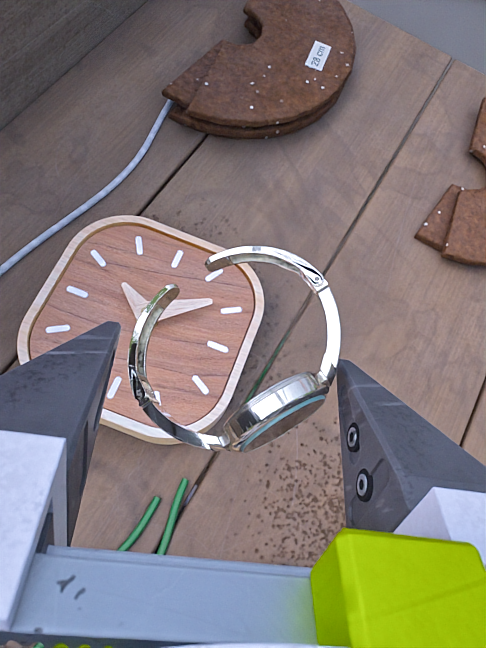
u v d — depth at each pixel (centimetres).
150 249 36.5
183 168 42.9
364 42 52.4
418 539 7.1
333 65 45.8
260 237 41.4
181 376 33.3
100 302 34.4
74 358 11.8
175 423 14.0
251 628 6.9
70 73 44.9
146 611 6.8
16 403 9.8
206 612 7.0
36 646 28.4
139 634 6.6
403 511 10.1
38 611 6.5
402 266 42.5
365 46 52.2
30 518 7.0
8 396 9.9
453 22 62.6
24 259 37.6
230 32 50.0
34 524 6.9
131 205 40.7
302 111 43.2
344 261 41.8
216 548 32.1
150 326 15.8
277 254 14.9
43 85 43.0
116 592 6.9
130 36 47.7
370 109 48.9
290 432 35.6
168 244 36.9
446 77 52.3
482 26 61.3
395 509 10.4
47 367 11.2
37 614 6.5
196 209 41.5
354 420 13.2
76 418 9.7
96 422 12.1
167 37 48.4
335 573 6.8
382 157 46.8
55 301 33.9
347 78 47.1
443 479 10.6
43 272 37.4
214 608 7.0
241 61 44.3
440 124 49.5
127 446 33.6
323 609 7.0
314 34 47.0
